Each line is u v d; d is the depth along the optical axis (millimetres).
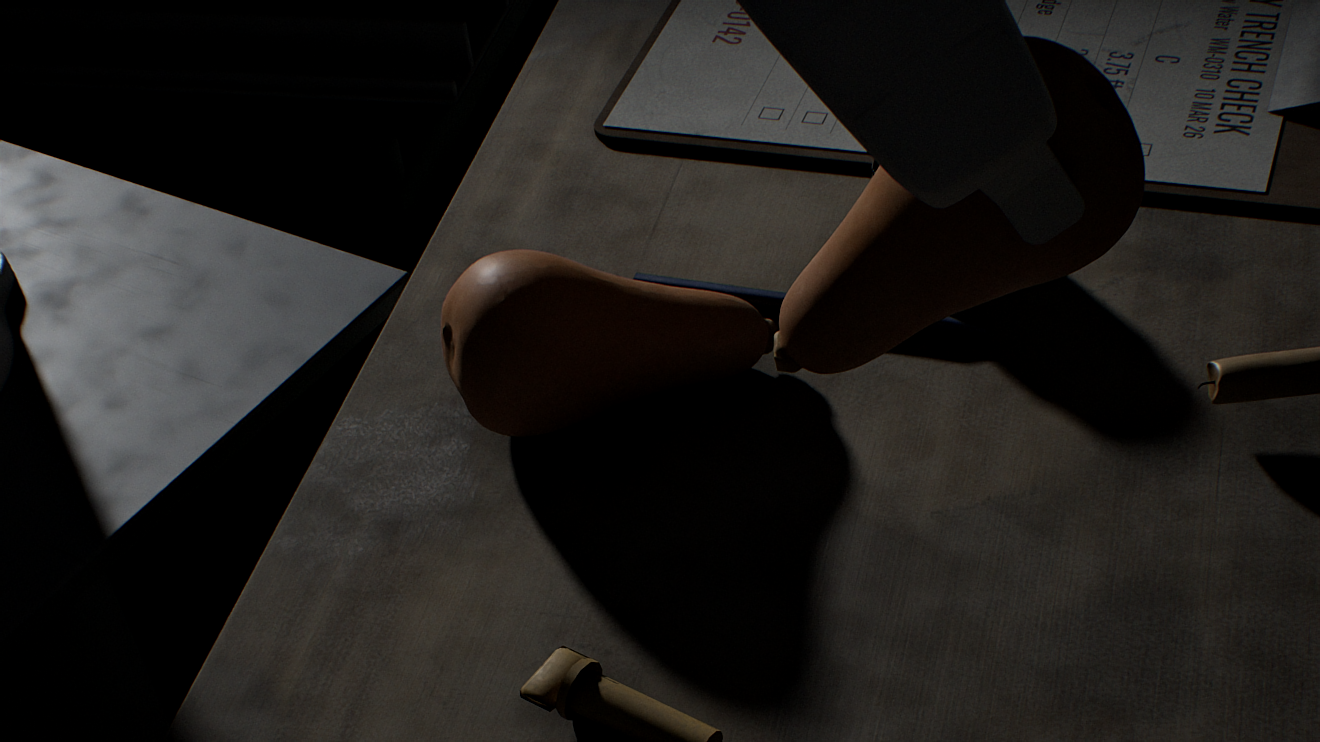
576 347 687
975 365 734
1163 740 604
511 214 832
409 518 708
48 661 888
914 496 689
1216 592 644
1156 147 811
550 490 710
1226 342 729
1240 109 824
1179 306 746
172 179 2260
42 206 909
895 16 430
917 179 451
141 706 966
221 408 794
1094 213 533
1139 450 694
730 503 696
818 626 651
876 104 441
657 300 711
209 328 832
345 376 2006
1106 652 631
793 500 694
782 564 673
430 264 813
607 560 683
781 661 642
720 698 634
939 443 707
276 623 678
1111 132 532
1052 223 515
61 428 795
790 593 663
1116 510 675
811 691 632
